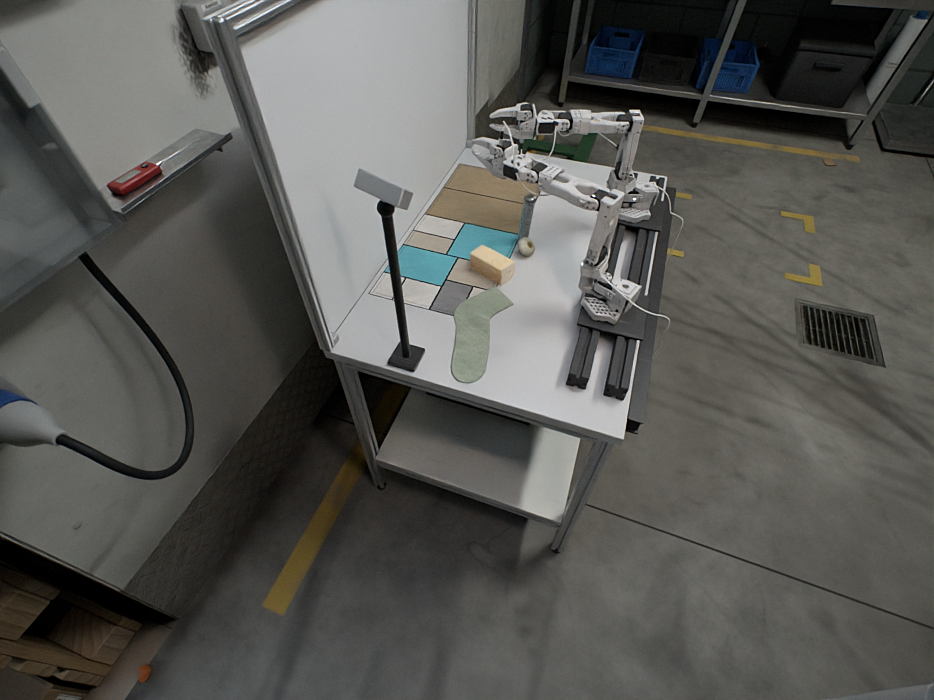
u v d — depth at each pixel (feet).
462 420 4.889
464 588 4.582
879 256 7.697
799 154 9.686
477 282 3.845
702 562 4.749
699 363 6.322
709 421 5.763
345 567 4.699
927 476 5.350
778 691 4.117
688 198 8.723
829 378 6.175
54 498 2.971
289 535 4.893
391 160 3.646
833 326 6.793
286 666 4.198
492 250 3.861
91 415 3.039
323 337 3.301
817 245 7.875
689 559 4.765
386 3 3.047
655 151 9.794
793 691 4.119
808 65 9.202
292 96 2.447
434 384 3.229
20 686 4.126
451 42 4.148
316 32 2.500
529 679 4.141
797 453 5.506
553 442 4.734
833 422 5.768
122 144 2.768
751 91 10.004
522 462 4.596
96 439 3.118
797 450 5.530
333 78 2.726
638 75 10.548
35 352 2.637
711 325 6.753
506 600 4.519
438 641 4.311
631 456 5.463
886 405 5.926
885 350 6.476
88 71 2.519
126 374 3.187
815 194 8.797
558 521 4.240
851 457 5.482
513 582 4.618
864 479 5.317
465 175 4.854
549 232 4.268
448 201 4.563
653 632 4.368
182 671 4.183
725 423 5.747
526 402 3.120
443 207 4.501
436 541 4.855
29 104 1.958
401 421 4.880
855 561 4.778
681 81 10.139
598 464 3.321
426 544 4.836
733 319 6.828
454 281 3.852
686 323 6.773
